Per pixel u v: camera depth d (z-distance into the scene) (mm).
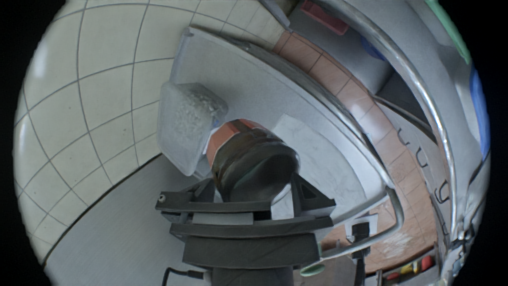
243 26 469
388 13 74
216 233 76
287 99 265
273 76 253
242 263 65
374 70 539
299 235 74
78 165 212
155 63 301
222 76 296
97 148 270
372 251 1345
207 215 88
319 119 257
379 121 777
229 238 76
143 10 147
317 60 797
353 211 311
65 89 96
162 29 233
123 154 400
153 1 145
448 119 81
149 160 584
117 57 185
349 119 495
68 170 174
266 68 235
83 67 116
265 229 76
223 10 325
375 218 480
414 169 729
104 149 300
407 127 353
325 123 255
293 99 260
